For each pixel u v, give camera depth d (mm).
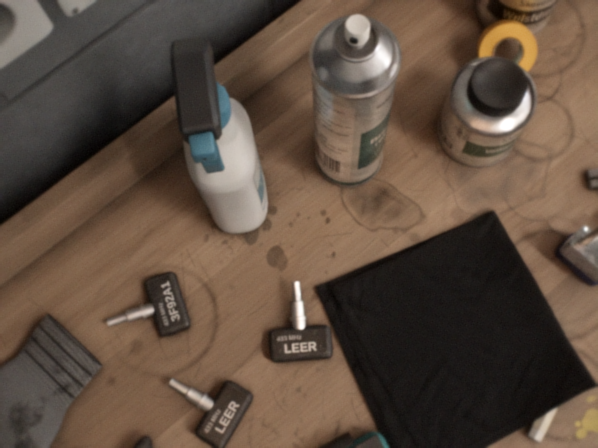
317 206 702
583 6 747
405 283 674
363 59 500
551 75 729
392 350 658
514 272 670
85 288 690
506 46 739
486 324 662
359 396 654
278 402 656
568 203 693
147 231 702
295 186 708
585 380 630
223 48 730
